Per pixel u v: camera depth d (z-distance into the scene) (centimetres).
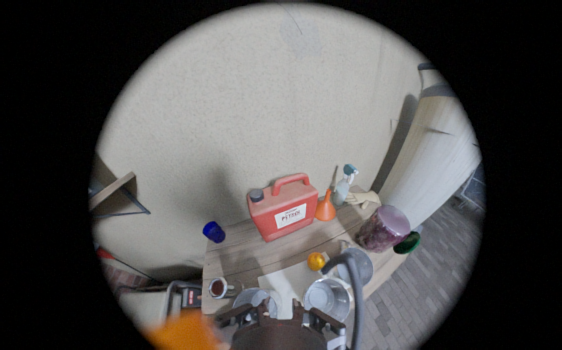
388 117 39.8
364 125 40.0
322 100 28.5
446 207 124.4
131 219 25.3
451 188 24.6
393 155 66.5
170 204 32.2
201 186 34.2
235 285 25.1
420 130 29.9
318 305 24.5
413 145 36.5
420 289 55.6
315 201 37.5
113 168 13.1
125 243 28.7
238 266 36.0
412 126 35.4
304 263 36.1
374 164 64.2
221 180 36.3
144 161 18.9
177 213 36.1
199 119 21.0
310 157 43.8
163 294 26.6
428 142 27.4
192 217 40.9
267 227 35.5
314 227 48.1
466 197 83.3
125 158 14.6
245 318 8.4
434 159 27.1
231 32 9.0
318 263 30.1
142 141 15.7
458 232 77.6
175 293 32.8
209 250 40.8
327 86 25.3
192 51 9.0
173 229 40.1
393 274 78.6
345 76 23.3
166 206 31.7
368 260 24.2
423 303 44.6
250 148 33.0
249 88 20.7
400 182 49.9
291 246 42.0
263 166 39.3
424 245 89.1
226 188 39.3
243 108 24.0
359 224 46.1
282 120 30.2
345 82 24.9
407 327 36.5
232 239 45.5
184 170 27.8
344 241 40.0
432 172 29.8
